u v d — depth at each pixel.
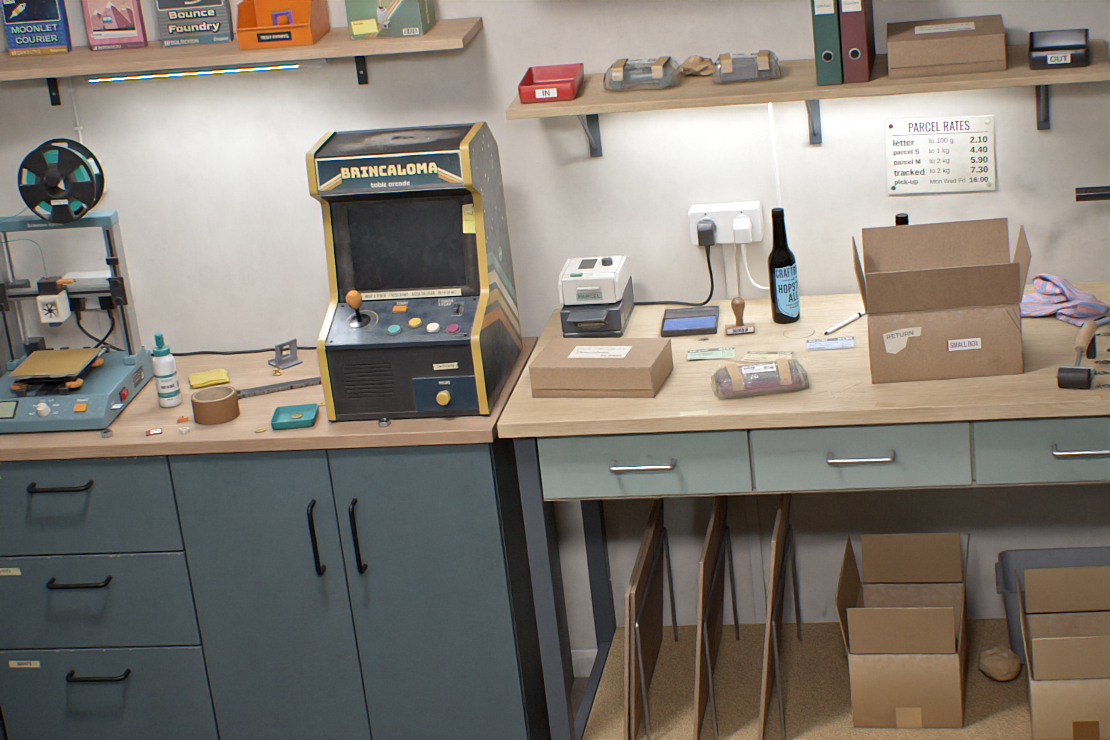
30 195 4.580
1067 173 4.524
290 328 4.914
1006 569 4.745
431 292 4.485
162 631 4.638
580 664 5.079
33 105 4.824
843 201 4.618
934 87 4.247
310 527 4.454
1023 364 4.200
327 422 4.473
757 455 4.183
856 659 4.424
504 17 4.594
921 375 4.174
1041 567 4.739
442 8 4.607
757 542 4.904
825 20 4.265
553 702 4.435
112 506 4.553
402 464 4.417
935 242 4.297
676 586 4.987
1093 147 4.498
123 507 4.549
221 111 4.762
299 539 4.512
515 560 4.548
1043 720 4.340
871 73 4.359
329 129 4.738
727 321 4.586
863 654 4.418
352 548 4.500
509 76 4.636
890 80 4.294
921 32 4.321
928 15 4.457
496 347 4.495
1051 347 4.263
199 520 4.532
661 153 4.643
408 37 4.486
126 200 4.868
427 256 4.475
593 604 4.945
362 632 4.564
